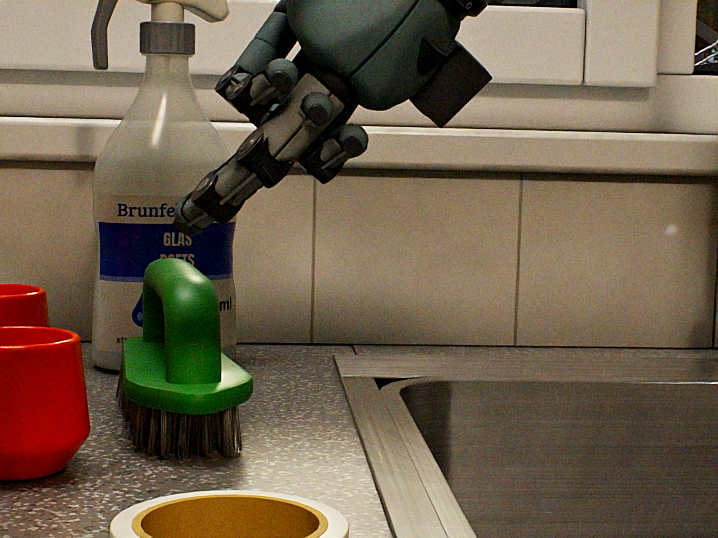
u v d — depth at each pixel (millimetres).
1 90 1061
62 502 546
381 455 626
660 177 964
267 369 853
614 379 834
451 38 535
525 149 940
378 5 506
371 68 510
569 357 911
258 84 511
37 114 1066
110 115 1070
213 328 625
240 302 948
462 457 822
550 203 959
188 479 586
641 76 1081
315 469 609
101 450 634
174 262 699
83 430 586
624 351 960
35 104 1064
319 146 528
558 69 1075
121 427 682
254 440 662
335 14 509
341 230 948
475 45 1067
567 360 899
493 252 959
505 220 958
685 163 951
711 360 913
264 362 878
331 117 516
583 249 965
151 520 452
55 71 1063
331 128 560
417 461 616
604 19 1073
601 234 965
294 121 516
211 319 625
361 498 563
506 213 957
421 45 518
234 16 1048
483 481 825
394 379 827
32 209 928
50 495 556
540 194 958
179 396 604
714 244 973
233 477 592
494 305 964
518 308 965
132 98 1070
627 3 1073
